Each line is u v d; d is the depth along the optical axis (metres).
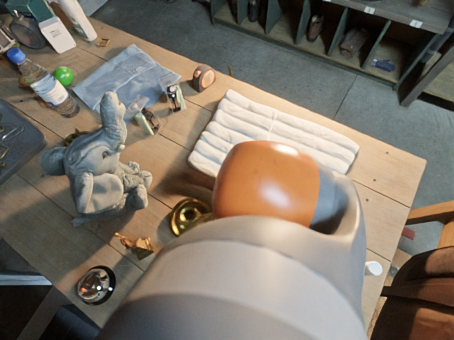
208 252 0.112
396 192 0.597
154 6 2.261
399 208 0.581
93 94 0.778
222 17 2.015
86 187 0.449
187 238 0.131
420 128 1.566
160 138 0.705
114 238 0.595
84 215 0.572
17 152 0.712
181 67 0.815
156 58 0.840
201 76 0.713
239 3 1.814
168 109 0.746
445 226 0.717
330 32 1.863
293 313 0.086
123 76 0.802
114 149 0.483
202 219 0.597
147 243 0.566
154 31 2.118
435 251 0.599
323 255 0.126
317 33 1.790
